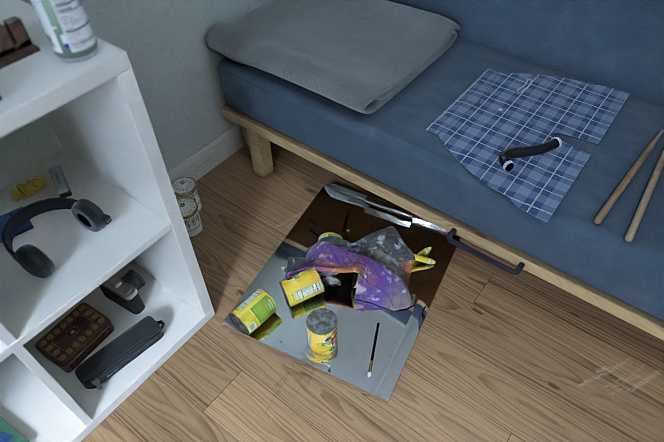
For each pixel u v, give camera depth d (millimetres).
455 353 1296
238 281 1450
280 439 1158
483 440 1152
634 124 1274
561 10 1383
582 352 1294
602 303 1132
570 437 1155
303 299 1362
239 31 1468
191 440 1158
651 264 1004
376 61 1409
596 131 1250
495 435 1159
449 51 1515
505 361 1280
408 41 1480
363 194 1646
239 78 1467
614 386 1234
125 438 1162
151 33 1346
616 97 1345
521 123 1275
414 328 1316
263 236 1562
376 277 1344
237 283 1446
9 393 1204
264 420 1187
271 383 1247
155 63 1399
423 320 1332
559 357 1286
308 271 1371
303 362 1259
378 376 1255
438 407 1203
